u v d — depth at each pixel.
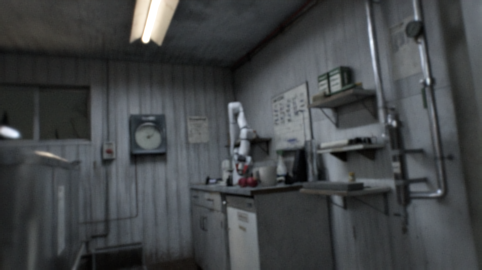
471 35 1.366
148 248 3.234
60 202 1.481
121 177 3.224
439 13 1.464
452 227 1.429
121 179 3.222
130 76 3.388
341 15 2.073
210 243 2.831
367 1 1.742
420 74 1.558
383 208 1.787
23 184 1.056
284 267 2.016
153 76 3.481
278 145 2.846
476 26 1.387
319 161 2.325
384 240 1.784
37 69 3.063
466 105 1.354
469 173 1.349
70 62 3.182
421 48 1.447
